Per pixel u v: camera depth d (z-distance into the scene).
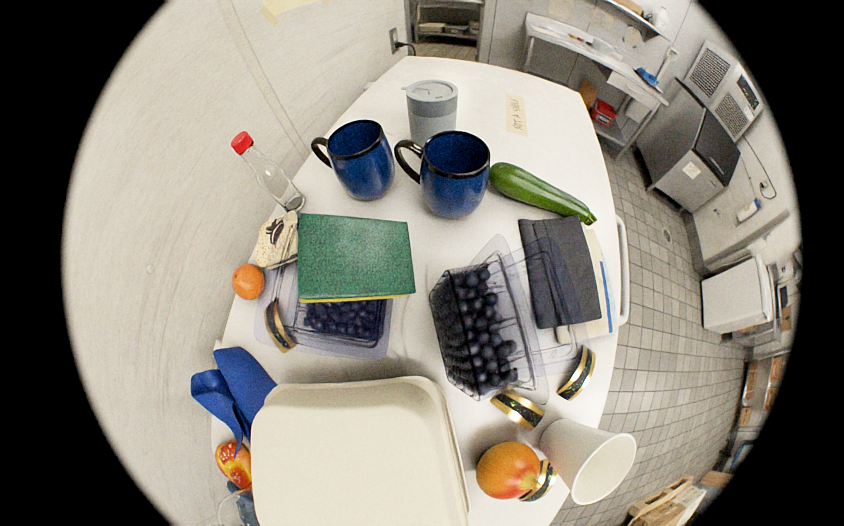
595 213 0.324
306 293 0.139
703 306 0.957
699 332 0.918
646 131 1.287
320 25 0.279
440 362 0.253
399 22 0.540
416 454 0.126
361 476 0.111
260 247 0.266
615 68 0.766
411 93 0.267
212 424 0.192
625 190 1.410
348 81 0.496
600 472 0.120
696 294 1.046
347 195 0.340
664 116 0.961
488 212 0.323
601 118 1.345
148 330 0.135
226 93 0.191
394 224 0.197
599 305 0.239
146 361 0.117
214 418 0.198
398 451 0.128
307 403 0.160
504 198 0.332
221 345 0.252
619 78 0.819
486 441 0.213
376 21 0.434
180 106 0.118
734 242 0.590
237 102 0.224
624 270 0.315
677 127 0.828
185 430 0.159
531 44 0.942
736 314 0.502
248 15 0.115
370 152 0.234
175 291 0.203
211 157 0.225
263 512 0.063
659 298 1.075
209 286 0.286
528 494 0.173
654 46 0.540
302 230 0.148
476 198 0.252
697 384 0.744
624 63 0.897
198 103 0.148
